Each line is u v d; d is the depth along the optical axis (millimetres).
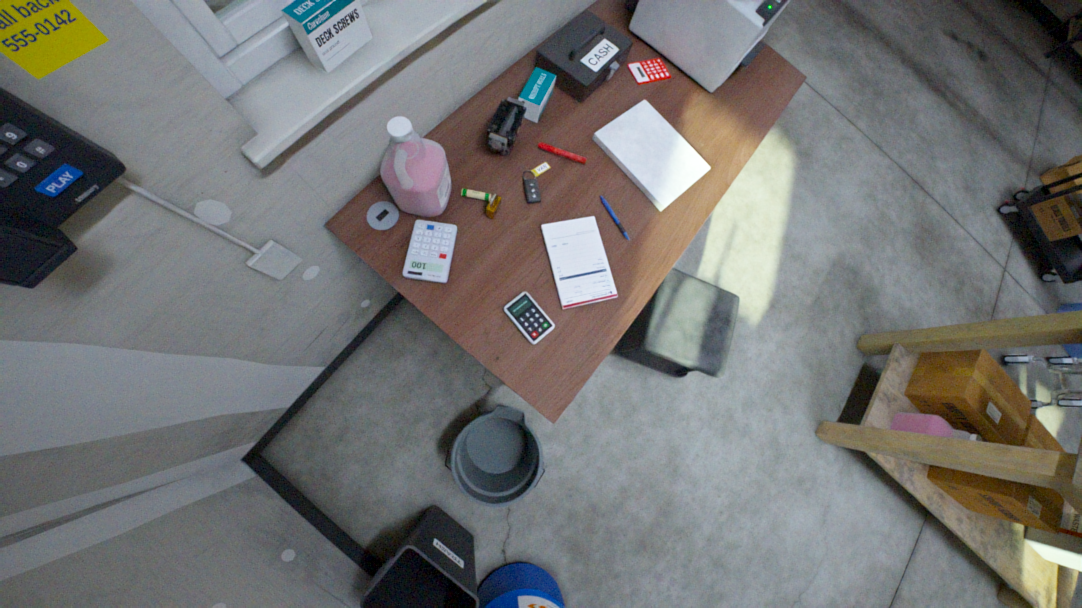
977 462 988
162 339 565
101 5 265
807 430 1610
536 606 1031
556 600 1113
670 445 1497
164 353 588
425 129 801
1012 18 2860
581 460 1431
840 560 1502
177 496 855
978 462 986
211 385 763
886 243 1938
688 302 1207
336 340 1189
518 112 781
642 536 1402
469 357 1450
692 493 1468
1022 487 1138
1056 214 1965
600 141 857
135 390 581
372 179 771
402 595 997
